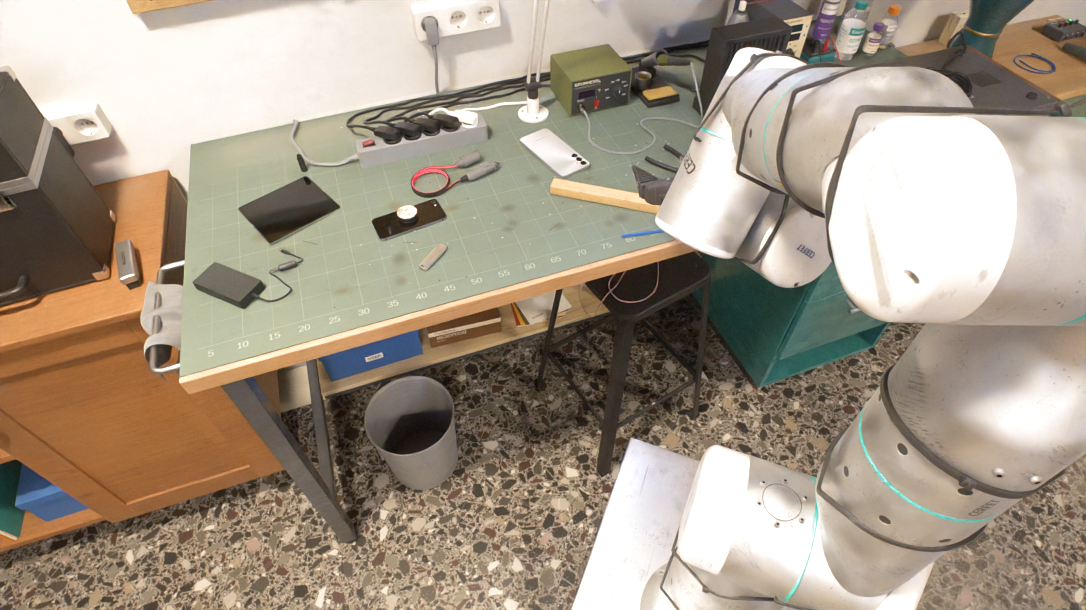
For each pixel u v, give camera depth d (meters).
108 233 1.205
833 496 0.458
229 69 1.290
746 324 1.847
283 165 1.297
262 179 1.266
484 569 1.593
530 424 1.877
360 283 1.065
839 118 0.355
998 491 0.341
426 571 1.592
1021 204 0.238
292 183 1.249
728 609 0.613
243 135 1.376
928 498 0.375
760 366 1.834
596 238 1.132
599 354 2.048
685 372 1.995
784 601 0.546
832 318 1.657
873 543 0.437
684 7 1.567
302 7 1.253
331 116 1.421
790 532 0.523
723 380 1.972
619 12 1.514
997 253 0.242
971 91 1.239
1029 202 0.238
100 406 1.261
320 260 1.105
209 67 1.273
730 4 1.609
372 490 1.742
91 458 1.366
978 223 0.239
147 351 1.022
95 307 1.103
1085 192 0.238
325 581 1.578
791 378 1.972
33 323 1.080
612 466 1.781
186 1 1.145
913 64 1.336
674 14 1.572
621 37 1.568
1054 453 0.311
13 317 1.090
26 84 1.173
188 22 1.198
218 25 1.221
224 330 1.000
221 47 1.253
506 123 1.389
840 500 0.449
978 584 1.543
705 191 0.627
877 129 0.284
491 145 1.333
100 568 1.602
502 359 2.041
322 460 1.603
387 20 1.333
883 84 0.347
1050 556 1.583
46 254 1.067
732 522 0.534
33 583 1.577
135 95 1.260
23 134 0.987
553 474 1.767
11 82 0.996
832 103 0.369
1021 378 0.311
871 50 1.554
